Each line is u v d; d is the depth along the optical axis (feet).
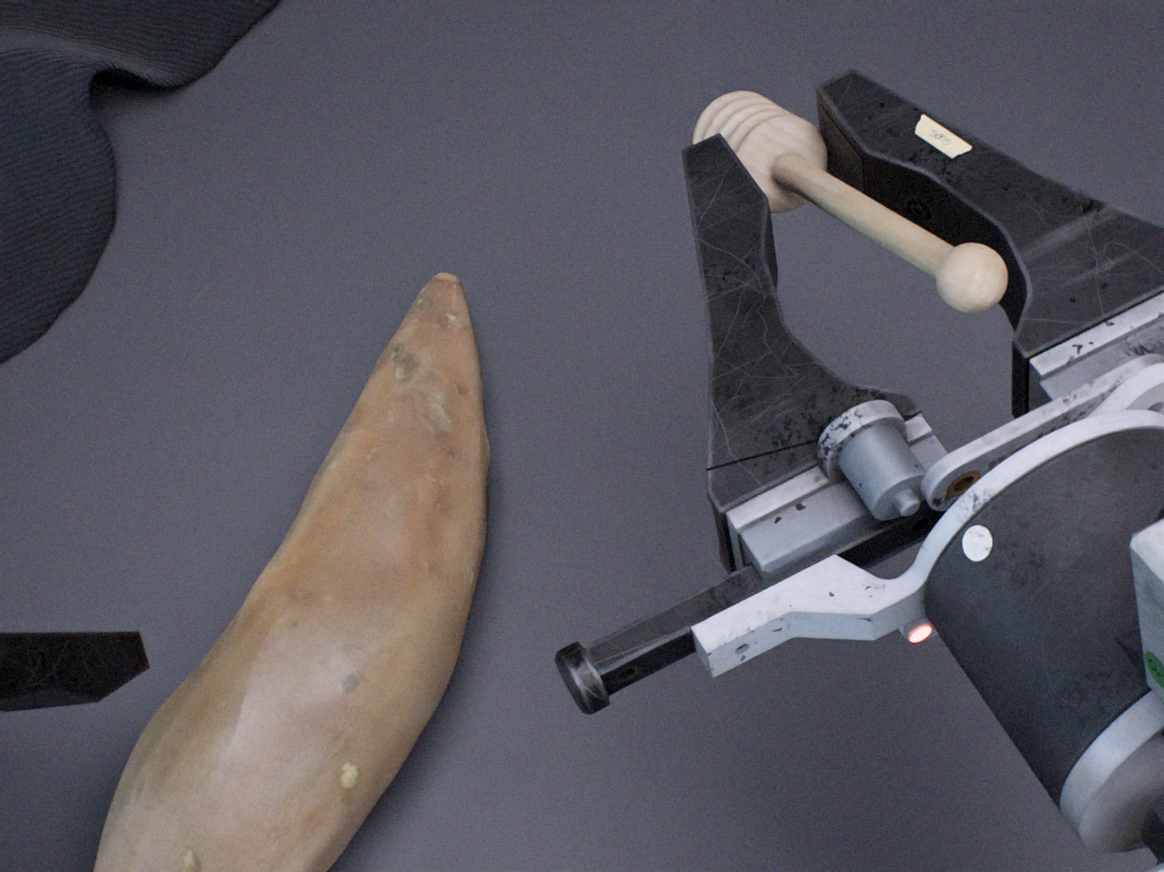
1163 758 1.335
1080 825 1.355
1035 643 1.356
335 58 2.249
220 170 2.221
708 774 2.075
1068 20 2.254
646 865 2.055
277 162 2.222
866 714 2.088
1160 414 1.434
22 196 2.203
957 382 2.164
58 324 2.183
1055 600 1.351
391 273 2.194
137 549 2.129
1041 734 1.360
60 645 1.695
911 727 2.084
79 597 2.118
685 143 2.225
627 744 2.082
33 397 2.166
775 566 1.447
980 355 2.171
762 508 1.451
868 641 2.104
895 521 1.463
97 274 2.195
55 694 1.692
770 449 1.469
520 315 2.183
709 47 2.249
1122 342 1.488
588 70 2.244
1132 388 1.413
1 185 2.204
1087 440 1.389
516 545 2.128
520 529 2.132
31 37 2.216
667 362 2.171
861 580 1.443
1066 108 2.232
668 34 2.253
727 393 1.495
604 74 2.243
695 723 2.086
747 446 1.473
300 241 2.202
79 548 2.130
